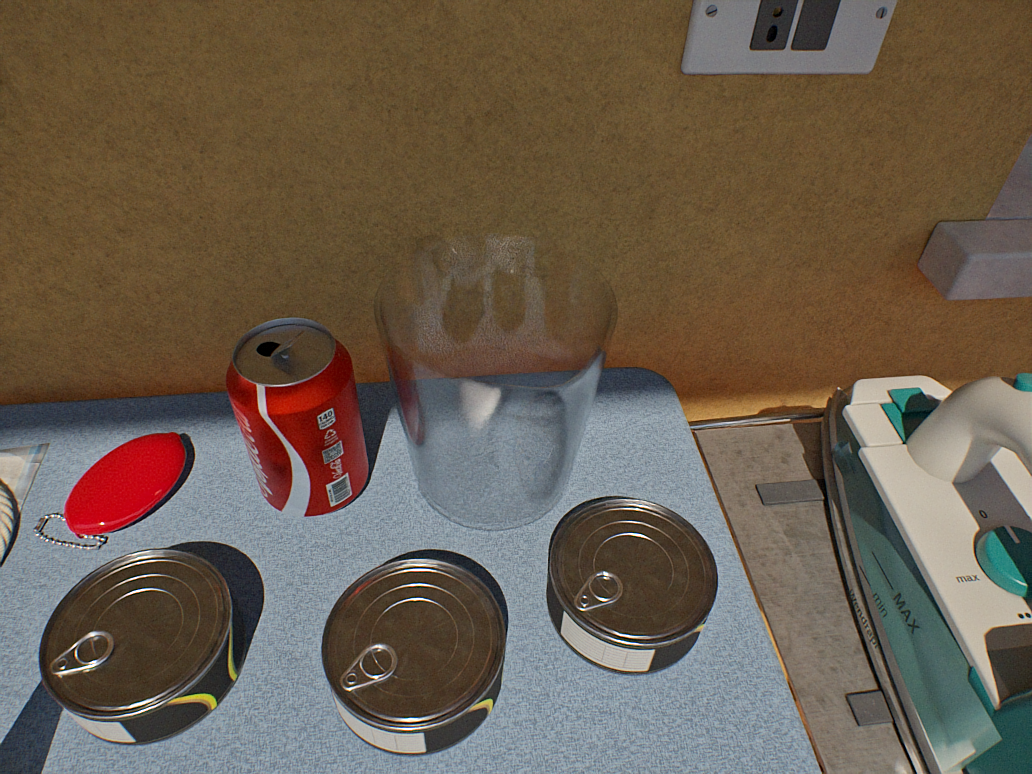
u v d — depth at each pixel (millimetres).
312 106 416
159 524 438
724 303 557
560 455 487
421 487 465
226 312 507
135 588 371
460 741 355
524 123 439
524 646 393
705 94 440
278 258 482
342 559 427
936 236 526
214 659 346
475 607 370
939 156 489
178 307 499
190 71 394
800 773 352
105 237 456
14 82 386
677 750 358
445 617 367
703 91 438
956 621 345
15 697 363
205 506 449
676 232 507
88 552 423
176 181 437
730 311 564
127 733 338
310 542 434
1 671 372
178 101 405
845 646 412
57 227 447
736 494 485
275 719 362
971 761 335
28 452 472
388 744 342
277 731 358
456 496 461
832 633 417
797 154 475
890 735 378
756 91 442
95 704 329
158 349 522
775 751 359
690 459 489
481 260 503
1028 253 501
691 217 500
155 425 493
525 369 580
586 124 444
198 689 344
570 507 458
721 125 455
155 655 347
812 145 472
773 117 455
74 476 461
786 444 517
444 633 361
